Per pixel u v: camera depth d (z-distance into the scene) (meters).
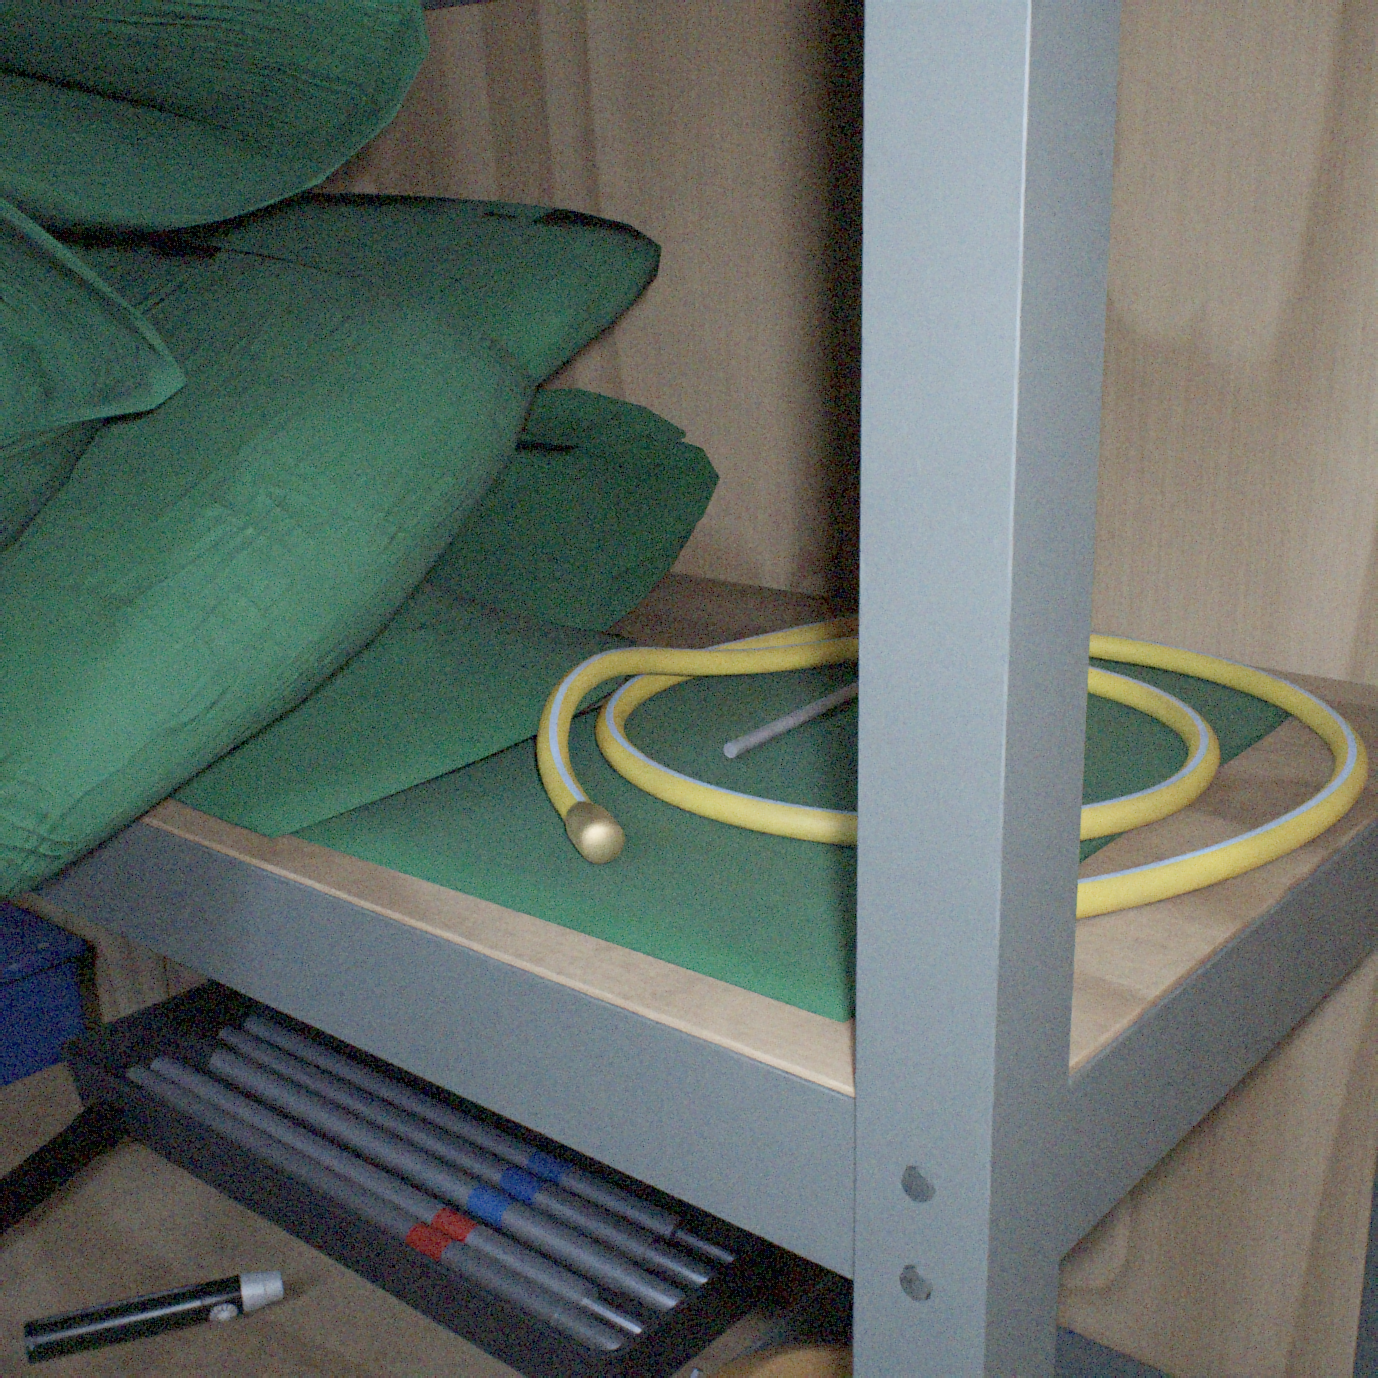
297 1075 1.161
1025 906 0.353
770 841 0.537
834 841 0.528
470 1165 1.049
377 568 0.527
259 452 0.545
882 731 0.353
